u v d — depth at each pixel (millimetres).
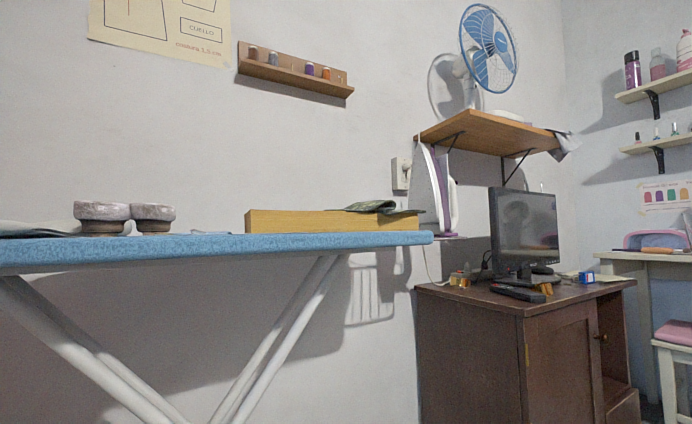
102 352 415
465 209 1140
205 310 669
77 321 559
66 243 275
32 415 522
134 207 373
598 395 792
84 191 576
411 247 990
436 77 1104
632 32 1378
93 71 595
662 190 1288
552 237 1015
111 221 347
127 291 600
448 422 838
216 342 676
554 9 1616
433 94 1090
